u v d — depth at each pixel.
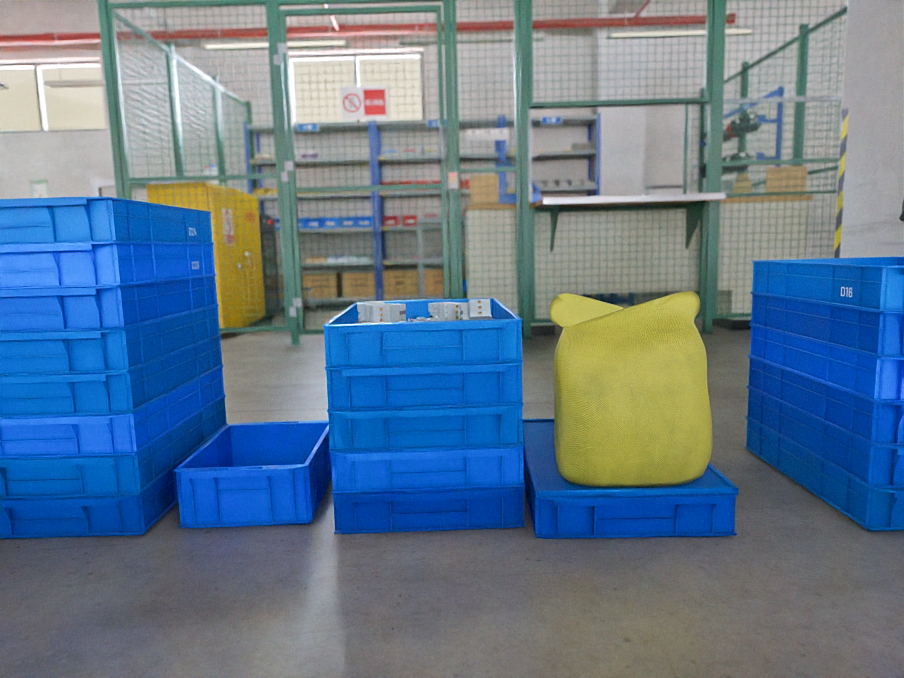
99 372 1.389
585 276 4.382
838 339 1.461
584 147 6.847
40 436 1.416
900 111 2.309
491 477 1.416
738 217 4.329
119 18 4.084
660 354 1.333
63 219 1.349
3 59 6.984
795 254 4.365
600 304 1.418
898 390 1.325
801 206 4.320
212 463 1.666
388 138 7.112
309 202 7.207
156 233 1.562
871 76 2.460
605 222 4.331
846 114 2.618
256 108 7.063
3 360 1.394
